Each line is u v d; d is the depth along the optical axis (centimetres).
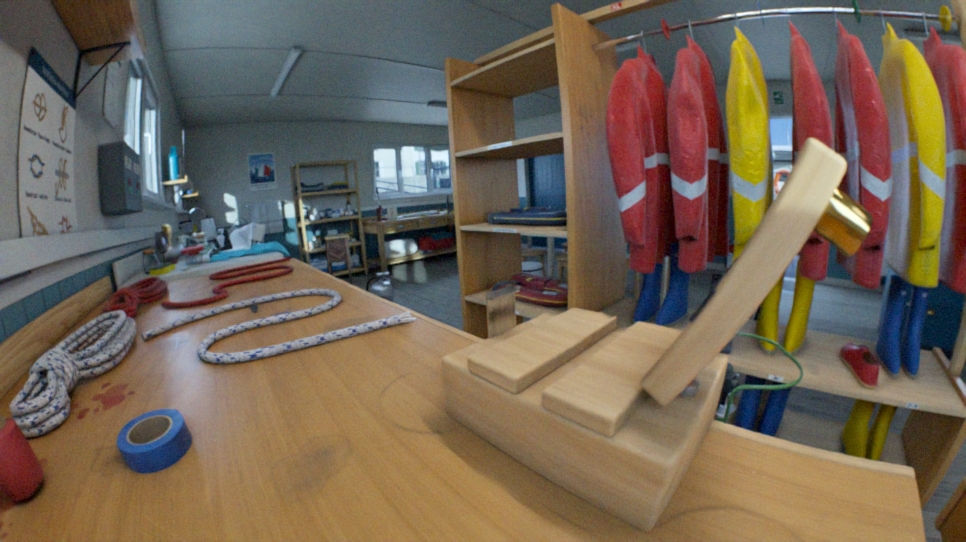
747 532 10.3
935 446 31.4
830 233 9.2
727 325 10.8
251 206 411.5
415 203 599.5
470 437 21.5
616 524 13.3
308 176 472.0
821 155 7.2
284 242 460.7
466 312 196.2
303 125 454.2
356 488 16.9
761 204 74.7
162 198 191.2
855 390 58.4
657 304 138.6
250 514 13.9
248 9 154.5
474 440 21.2
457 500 16.1
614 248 155.8
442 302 350.3
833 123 239.0
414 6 195.2
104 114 69.6
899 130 46.4
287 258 106.9
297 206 467.3
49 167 36.6
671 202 132.8
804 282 89.5
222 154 384.6
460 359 22.6
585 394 15.5
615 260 157.9
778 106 288.2
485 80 164.4
